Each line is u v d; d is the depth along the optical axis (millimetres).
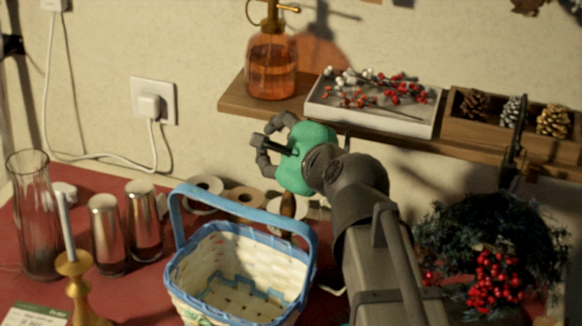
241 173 1371
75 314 1020
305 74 1211
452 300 1147
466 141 1066
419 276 693
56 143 1464
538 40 1075
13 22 1331
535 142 1034
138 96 1307
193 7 1211
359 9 1133
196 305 986
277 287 1118
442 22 1105
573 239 1245
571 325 1349
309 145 933
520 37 1081
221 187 1324
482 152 1054
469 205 982
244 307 1140
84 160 1426
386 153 1260
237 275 1143
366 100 1104
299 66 1217
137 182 1159
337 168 831
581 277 1283
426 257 1034
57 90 1389
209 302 1131
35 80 1391
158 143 1388
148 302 1139
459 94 1130
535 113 1109
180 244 1055
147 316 1115
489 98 1083
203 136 1350
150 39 1268
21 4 1304
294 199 1121
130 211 1154
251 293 1139
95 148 1441
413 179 1273
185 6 1214
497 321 1111
